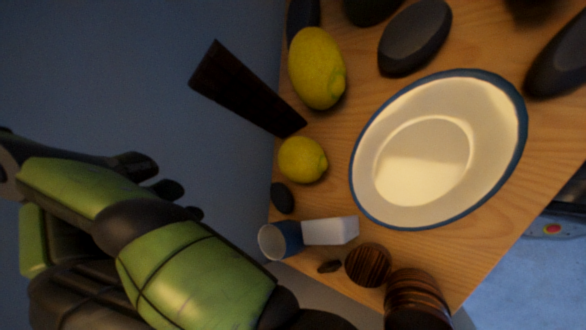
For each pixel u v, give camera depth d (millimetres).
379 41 183
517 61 153
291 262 389
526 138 151
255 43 243
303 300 348
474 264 211
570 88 143
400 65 181
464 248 212
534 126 158
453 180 195
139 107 174
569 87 135
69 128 146
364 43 206
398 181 224
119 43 150
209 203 276
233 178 295
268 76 279
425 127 194
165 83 183
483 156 174
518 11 145
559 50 128
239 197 321
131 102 169
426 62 183
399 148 213
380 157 227
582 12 120
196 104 213
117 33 148
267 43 257
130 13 149
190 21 182
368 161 233
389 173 227
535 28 143
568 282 750
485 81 155
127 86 163
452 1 162
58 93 136
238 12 213
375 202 242
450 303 239
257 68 259
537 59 138
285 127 270
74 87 140
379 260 231
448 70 163
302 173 241
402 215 228
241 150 288
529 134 161
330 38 179
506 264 841
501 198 183
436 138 192
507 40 152
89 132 155
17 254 148
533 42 146
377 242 269
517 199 177
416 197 219
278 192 317
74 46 134
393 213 234
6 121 123
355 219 250
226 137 259
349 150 251
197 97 211
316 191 301
